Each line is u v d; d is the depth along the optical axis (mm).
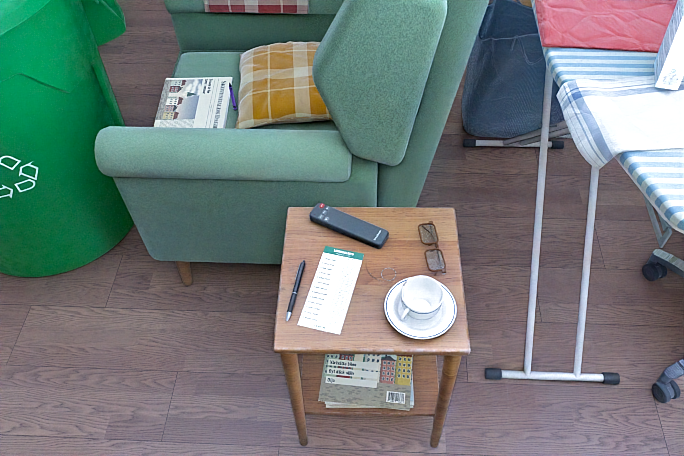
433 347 1114
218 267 1899
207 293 1841
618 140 962
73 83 1513
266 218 1509
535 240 1571
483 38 2074
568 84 1050
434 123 1327
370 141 1284
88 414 1617
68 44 1462
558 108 2089
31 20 1334
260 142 1335
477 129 2189
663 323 1750
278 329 1142
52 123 1521
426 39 1081
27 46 1351
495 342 1724
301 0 1722
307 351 1120
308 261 1236
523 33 2067
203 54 1828
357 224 1270
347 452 1544
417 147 1381
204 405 1626
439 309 1156
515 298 1810
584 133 1001
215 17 1787
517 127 2165
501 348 1712
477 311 1786
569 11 1177
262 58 1674
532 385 1643
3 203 1595
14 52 1331
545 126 1518
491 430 1571
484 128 2176
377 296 1182
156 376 1680
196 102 1688
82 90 1578
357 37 1085
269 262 1664
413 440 1559
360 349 1115
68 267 1874
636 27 1142
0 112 1405
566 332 1739
